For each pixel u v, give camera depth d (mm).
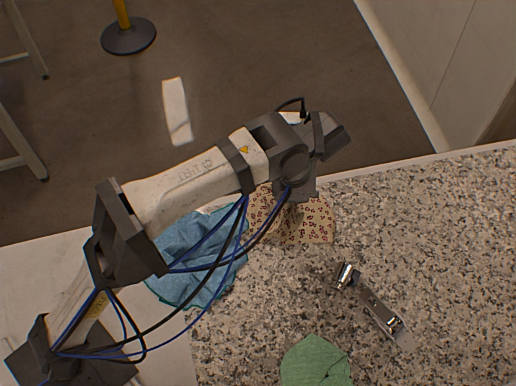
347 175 1060
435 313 924
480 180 1069
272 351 881
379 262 969
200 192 576
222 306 916
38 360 699
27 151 1702
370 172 1067
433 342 898
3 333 873
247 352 879
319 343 875
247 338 891
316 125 648
